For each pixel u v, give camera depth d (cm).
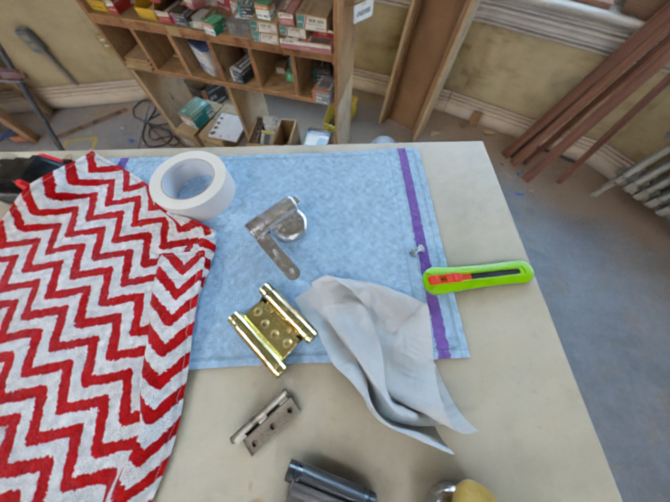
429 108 141.7
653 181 127.1
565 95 124.3
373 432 25.9
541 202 142.1
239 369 28.4
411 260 33.7
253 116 147.8
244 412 26.6
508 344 29.6
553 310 116.1
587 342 110.1
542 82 136.5
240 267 33.2
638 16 101.4
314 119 171.2
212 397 27.2
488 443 25.5
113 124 168.6
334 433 25.8
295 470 22.6
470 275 31.6
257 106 149.3
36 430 25.4
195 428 26.0
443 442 23.6
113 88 169.5
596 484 24.2
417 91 146.8
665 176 120.3
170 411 25.7
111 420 25.8
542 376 28.1
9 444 24.9
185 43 113.1
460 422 24.6
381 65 166.6
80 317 30.0
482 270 31.8
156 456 24.0
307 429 26.0
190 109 145.7
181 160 36.4
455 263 34.0
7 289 31.8
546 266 125.4
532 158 148.8
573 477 24.4
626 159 139.6
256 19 90.8
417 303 30.3
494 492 23.9
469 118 169.8
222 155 42.3
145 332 29.3
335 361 26.2
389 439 25.6
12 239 34.7
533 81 138.1
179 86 157.4
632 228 135.0
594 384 103.1
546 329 30.3
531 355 29.1
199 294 30.8
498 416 26.5
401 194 38.4
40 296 31.0
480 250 34.8
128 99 177.2
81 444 24.9
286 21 89.5
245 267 33.2
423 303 30.3
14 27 136.2
